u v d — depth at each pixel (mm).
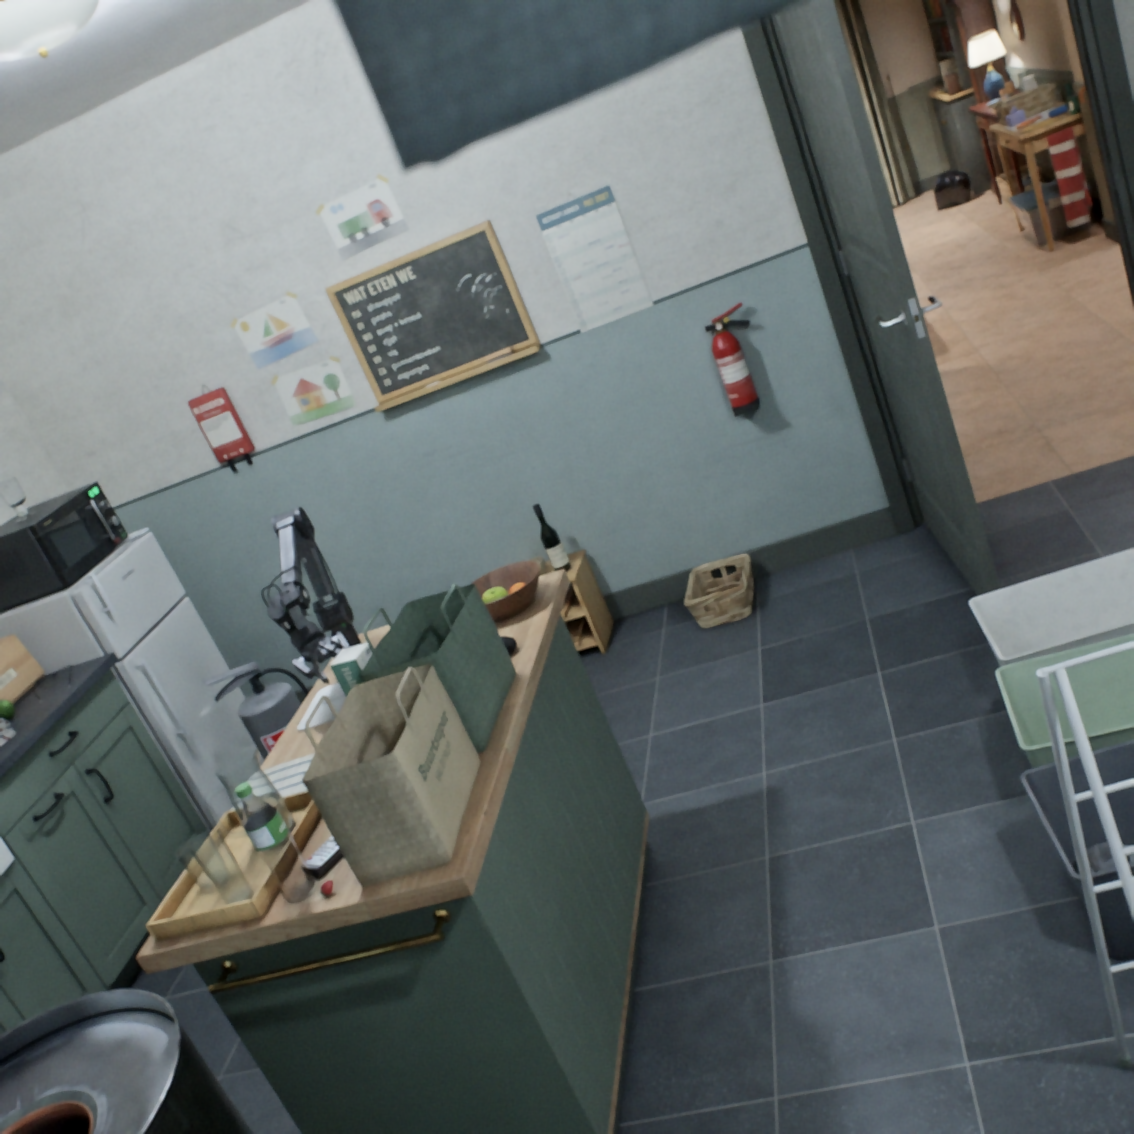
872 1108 2318
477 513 4868
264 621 5232
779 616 4402
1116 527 4009
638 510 4765
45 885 3552
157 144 4409
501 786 2281
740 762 3615
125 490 5049
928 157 11136
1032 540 4160
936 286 7882
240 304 4628
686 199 4233
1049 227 7470
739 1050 2584
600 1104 2381
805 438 4544
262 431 4845
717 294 4360
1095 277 6665
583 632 4834
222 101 4311
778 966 2768
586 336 4493
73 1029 2377
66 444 4995
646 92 4102
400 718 2333
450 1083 2312
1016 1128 2159
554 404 4625
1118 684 2995
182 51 4039
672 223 4275
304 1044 2322
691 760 3736
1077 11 3847
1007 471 4768
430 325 4547
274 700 3949
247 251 4535
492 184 4304
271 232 4491
